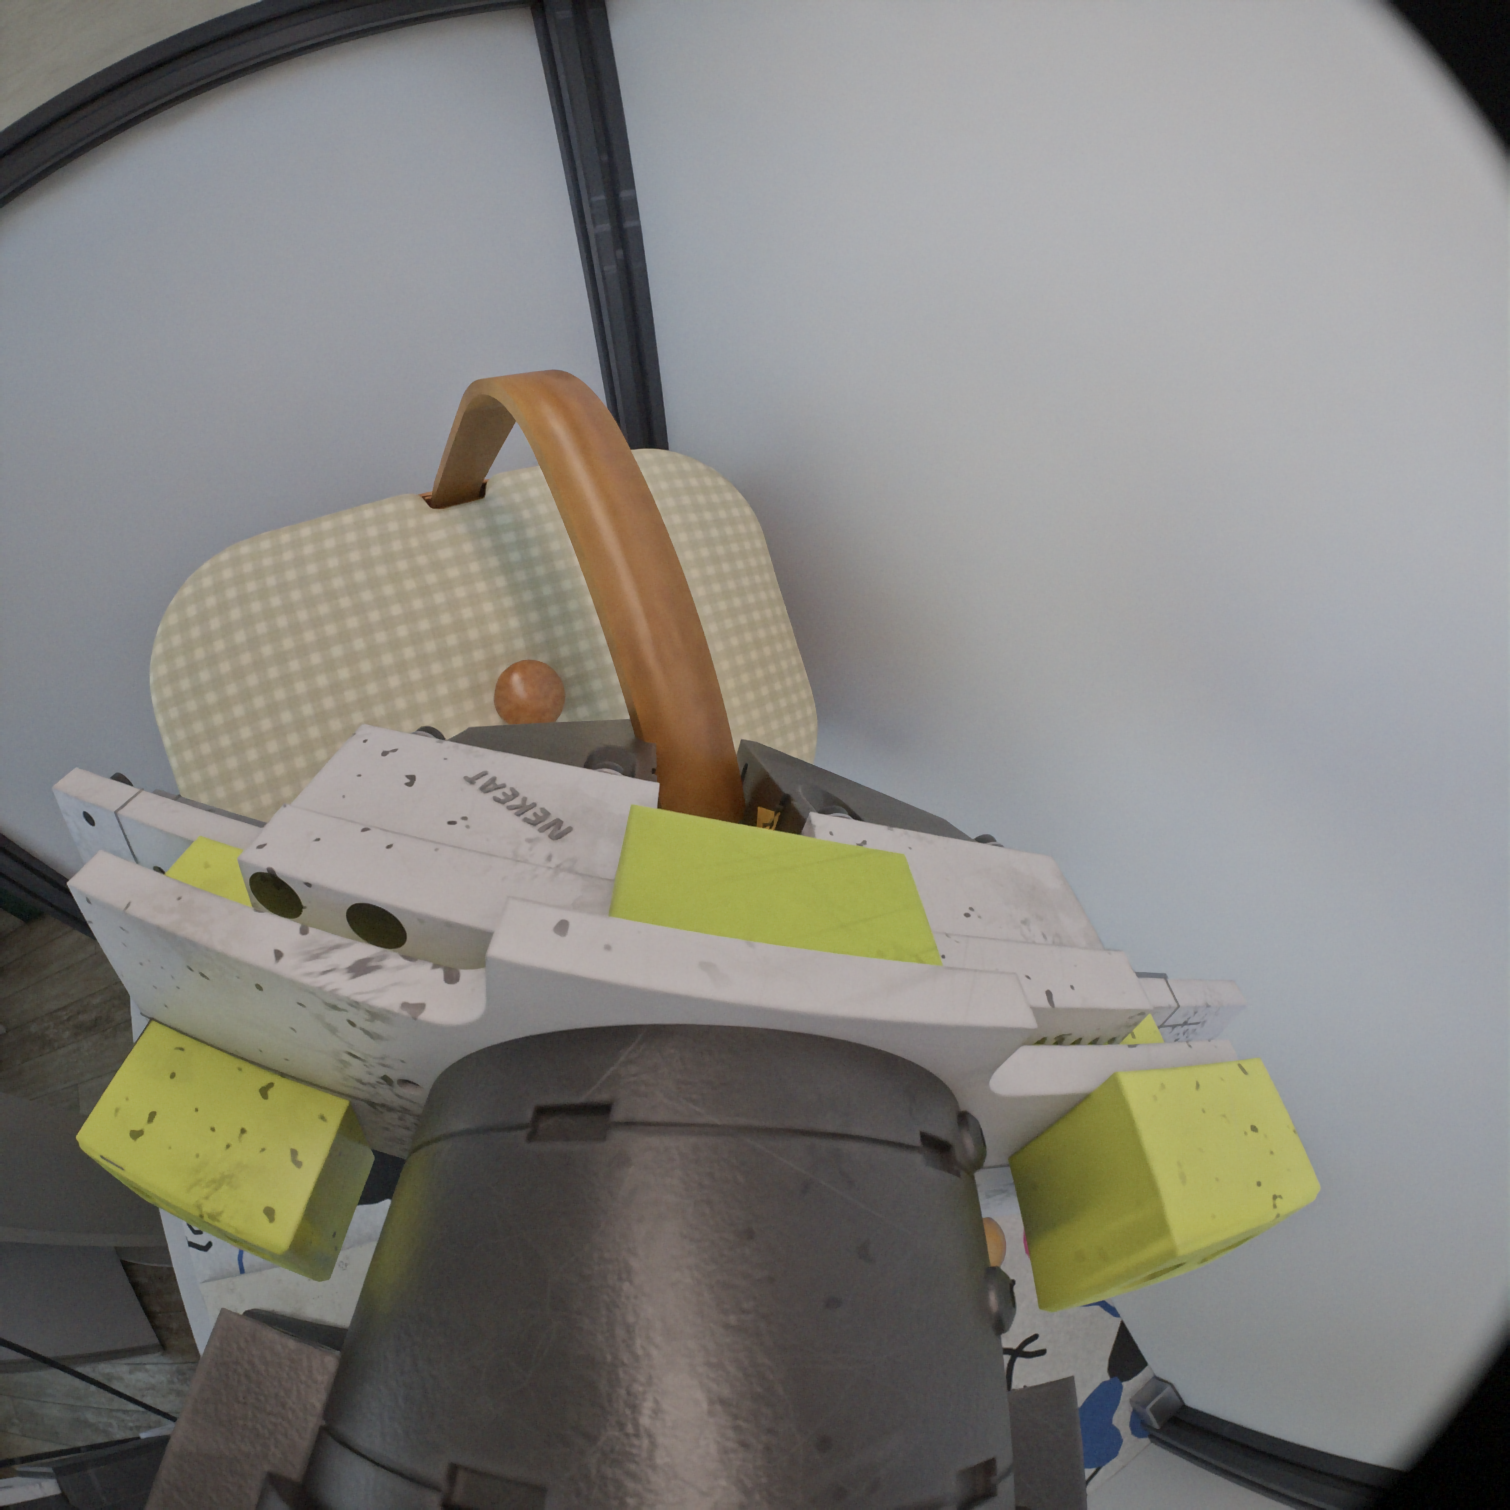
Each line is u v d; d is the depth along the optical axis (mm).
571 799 75
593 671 240
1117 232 87
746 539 265
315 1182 50
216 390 264
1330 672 87
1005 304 133
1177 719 144
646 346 335
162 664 183
